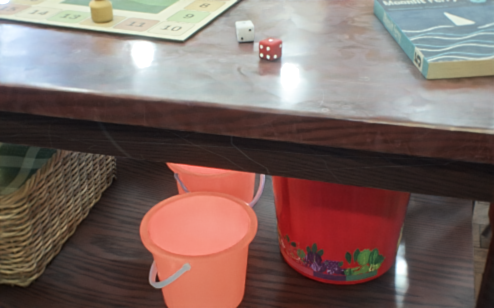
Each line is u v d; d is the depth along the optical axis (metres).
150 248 0.785
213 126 0.497
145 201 1.080
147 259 0.948
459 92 0.492
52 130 0.597
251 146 0.547
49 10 0.686
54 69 0.555
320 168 0.539
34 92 0.528
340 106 0.477
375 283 0.890
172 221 0.882
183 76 0.535
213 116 0.493
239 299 0.857
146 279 0.910
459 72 0.513
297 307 0.853
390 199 0.817
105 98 0.512
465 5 0.627
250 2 0.709
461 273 0.904
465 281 0.890
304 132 0.478
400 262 0.927
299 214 0.843
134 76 0.537
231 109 0.486
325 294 0.873
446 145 0.453
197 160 0.570
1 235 0.847
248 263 0.933
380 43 0.588
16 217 0.835
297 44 0.592
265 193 1.091
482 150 0.448
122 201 1.082
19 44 0.610
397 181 0.525
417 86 0.504
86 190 1.024
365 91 0.499
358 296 0.868
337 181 0.541
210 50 0.585
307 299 0.866
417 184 0.522
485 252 1.211
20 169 1.095
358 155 0.523
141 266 0.935
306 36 0.610
